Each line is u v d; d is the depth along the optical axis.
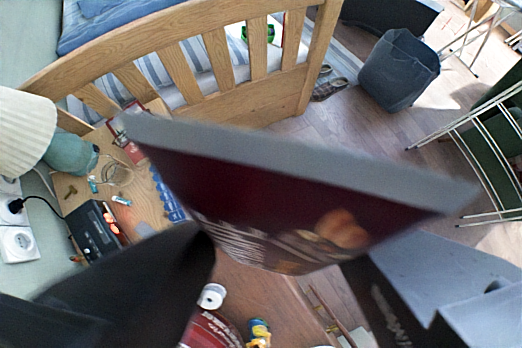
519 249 0.980
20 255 0.304
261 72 0.706
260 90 0.809
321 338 0.216
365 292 0.058
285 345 0.215
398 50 0.849
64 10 0.866
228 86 0.709
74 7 0.859
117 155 0.530
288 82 0.831
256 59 0.628
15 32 0.514
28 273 0.313
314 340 0.215
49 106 0.329
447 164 1.135
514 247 0.987
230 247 0.082
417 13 0.972
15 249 0.297
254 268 0.239
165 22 0.371
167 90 0.689
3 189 0.337
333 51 1.328
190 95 0.668
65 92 0.405
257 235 0.054
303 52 0.727
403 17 1.064
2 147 0.253
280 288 0.233
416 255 0.052
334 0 0.459
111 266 0.059
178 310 0.056
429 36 1.399
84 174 0.512
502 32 1.493
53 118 0.331
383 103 1.174
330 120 1.208
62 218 0.492
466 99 1.245
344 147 1.170
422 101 1.237
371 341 0.777
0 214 0.304
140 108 0.537
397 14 1.071
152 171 0.492
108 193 0.507
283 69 0.738
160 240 0.079
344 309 0.971
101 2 0.798
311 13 1.443
